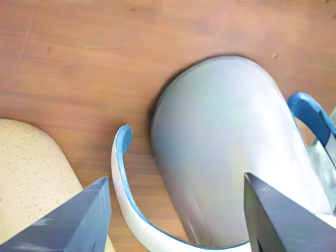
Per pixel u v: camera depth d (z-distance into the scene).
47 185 0.259
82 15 0.267
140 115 0.321
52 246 0.124
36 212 0.242
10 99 0.284
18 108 0.289
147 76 0.305
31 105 0.291
